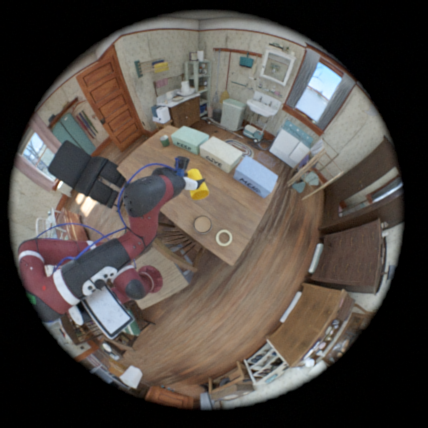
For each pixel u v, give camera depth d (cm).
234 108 168.5
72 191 170.2
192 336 101.0
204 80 158.6
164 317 110.5
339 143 93.0
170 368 66.3
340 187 120.8
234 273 134.1
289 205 165.0
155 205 25.4
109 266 18.8
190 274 86.7
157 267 69.3
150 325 103.2
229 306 119.0
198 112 197.8
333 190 141.0
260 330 101.7
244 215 80.6
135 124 177.5
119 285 32.2
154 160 95.6
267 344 83.7
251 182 80.0
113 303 25.2
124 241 25.2
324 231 150.1
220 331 104.9
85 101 78.9
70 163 85.6
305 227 153.1
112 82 69.5
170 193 30.3
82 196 165.4
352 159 85.2
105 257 18.7
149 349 82.8
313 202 168.5
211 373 64.4
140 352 76.0
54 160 59.1
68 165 83.3
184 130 93.5
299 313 82.6
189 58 89.5
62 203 151.3
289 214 160.0
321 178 176.0
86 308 13.6
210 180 89.0
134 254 25.8
